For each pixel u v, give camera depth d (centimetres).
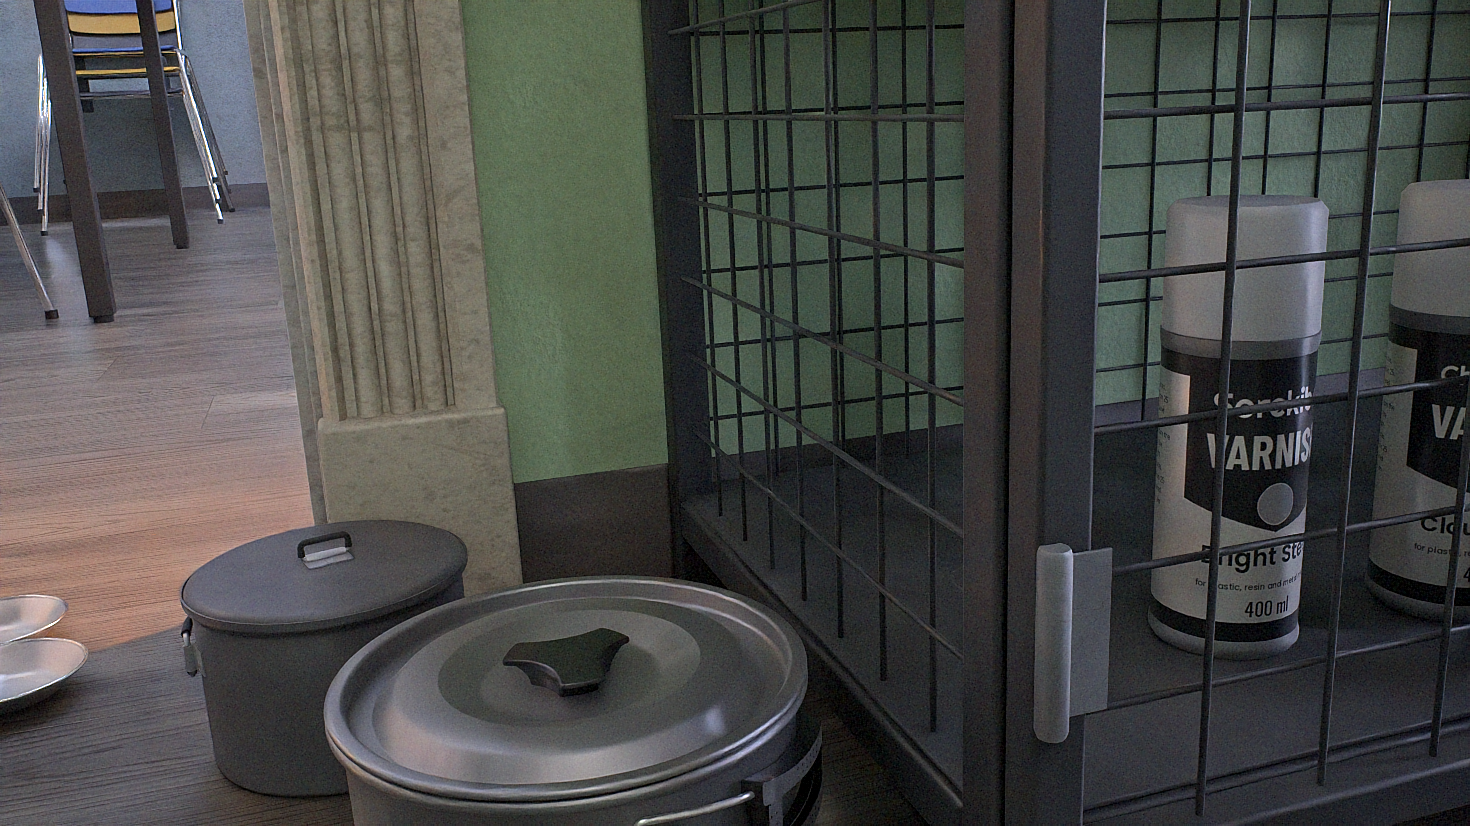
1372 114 39.2
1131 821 43.4
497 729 46.5
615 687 51.0
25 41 442.2
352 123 72.1
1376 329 100.9
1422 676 52.4
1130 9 87.3
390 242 73.4
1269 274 50.2
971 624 42.4
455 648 53.7
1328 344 99.7
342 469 73.9
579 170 77.7
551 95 76.2
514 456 80.6
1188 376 52.9
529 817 43.0
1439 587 57.1
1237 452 52.3
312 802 62.8
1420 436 56.3
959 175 83.2
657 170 75.8
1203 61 90.1
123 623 86.5
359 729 49.2
